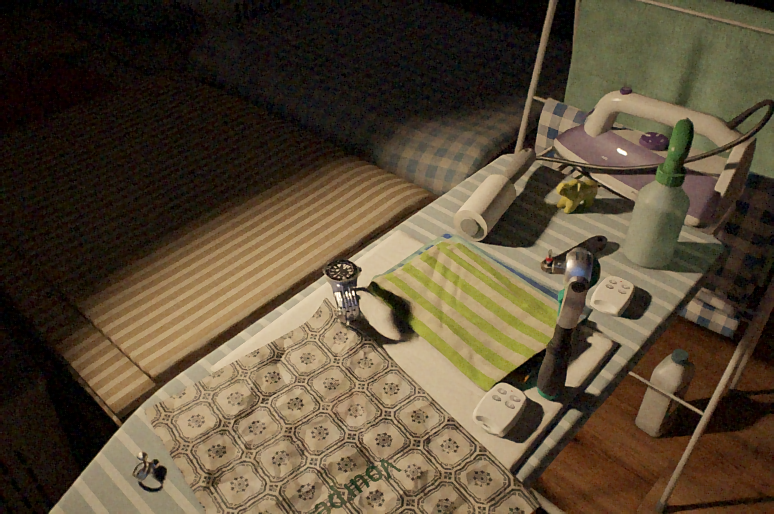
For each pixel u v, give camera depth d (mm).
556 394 742
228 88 1985
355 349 811
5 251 1412
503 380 773
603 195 1040
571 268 626
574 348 806
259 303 1249
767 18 1143
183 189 1542
